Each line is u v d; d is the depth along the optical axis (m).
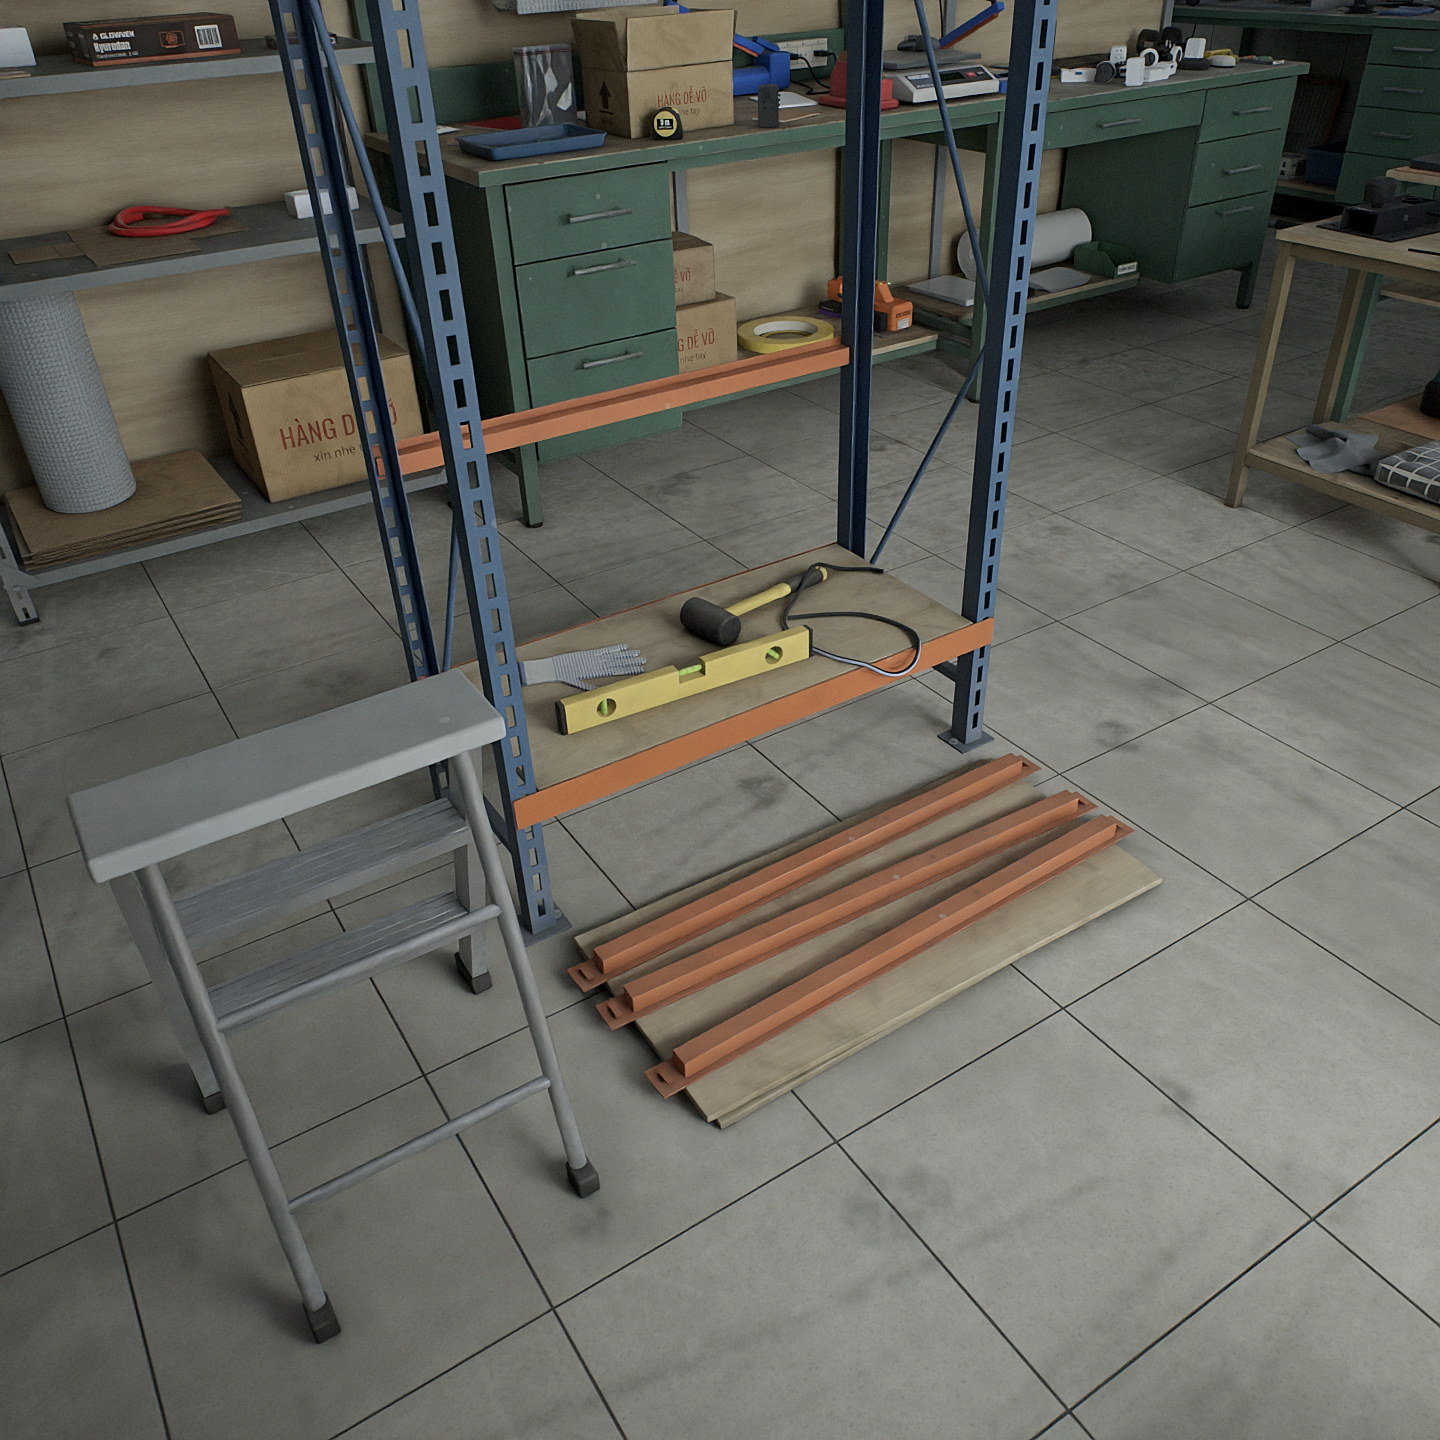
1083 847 1.940
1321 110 5.710
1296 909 1.866
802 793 2.152
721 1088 1.593
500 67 3.227
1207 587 2.728
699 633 2.078
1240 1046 1.650
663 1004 1.714
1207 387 3.807
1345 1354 1.301
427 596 2.825
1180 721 2.295
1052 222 4.318
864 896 1.849
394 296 3.392
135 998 1.797
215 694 2.499
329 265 1.618
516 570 2.920
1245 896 1.895
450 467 1.463
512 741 1.853
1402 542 2.877
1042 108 1.671
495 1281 1.405
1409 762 2.164
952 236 4.352
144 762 2.304
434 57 3.166
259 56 2.518
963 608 2.122
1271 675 2.417
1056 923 1.825
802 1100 1.602
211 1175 1.540
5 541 2.674
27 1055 1.713
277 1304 1.391
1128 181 4.229
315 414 2.989
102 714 2.450
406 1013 1.754
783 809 2.116
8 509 2.972
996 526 2.020
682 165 2.883
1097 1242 1.419
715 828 2.079
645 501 3.236
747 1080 1.602
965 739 2.243
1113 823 1.966
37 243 2.781
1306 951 1.792
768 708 1.919
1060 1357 1.310
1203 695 2.366
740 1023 1.643
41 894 1.999
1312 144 5.777
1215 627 2.580
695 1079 1.603
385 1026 1.734
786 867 1.905
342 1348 1.346
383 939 1.598
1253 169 4.092
